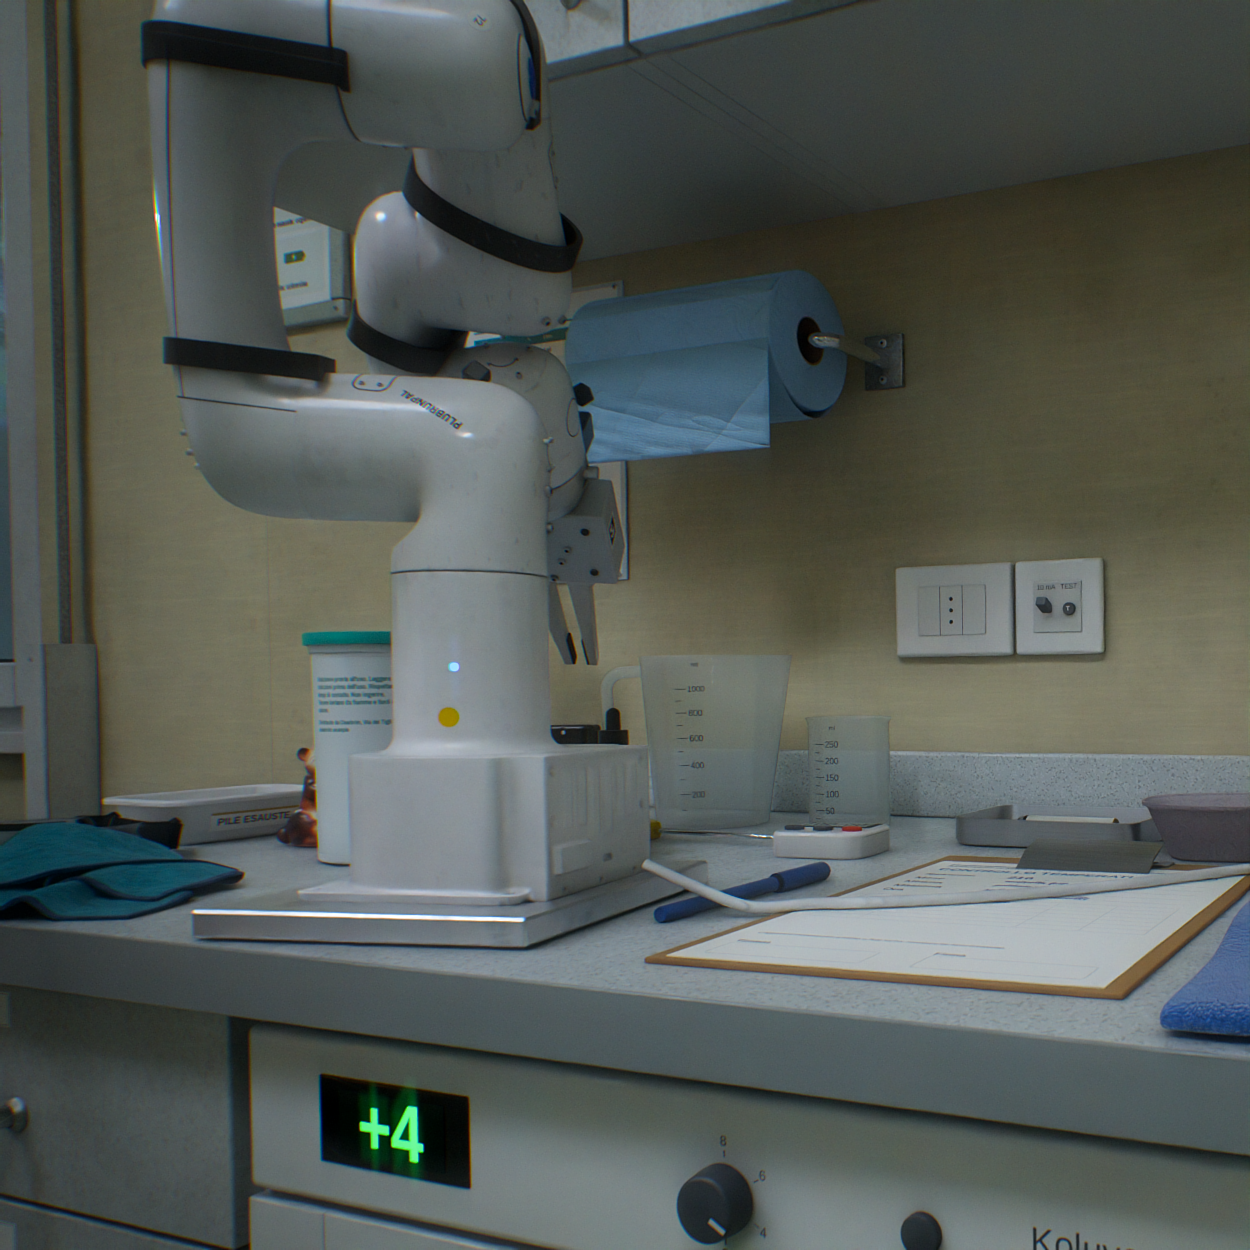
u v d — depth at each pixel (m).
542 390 0.823
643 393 1.081
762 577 1.222
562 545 0.931
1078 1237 0.463
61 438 1.594
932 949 0.572
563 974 0.546
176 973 0.621
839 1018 0.474
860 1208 0.499
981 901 0.684
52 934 0.658
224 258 0.624
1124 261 1.075
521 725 0.682
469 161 0.730
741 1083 0.492
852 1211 0.501
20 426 1.708
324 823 0.882
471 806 0.633
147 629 1.576
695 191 1.118
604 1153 0.549
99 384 1.604
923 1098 0.461
